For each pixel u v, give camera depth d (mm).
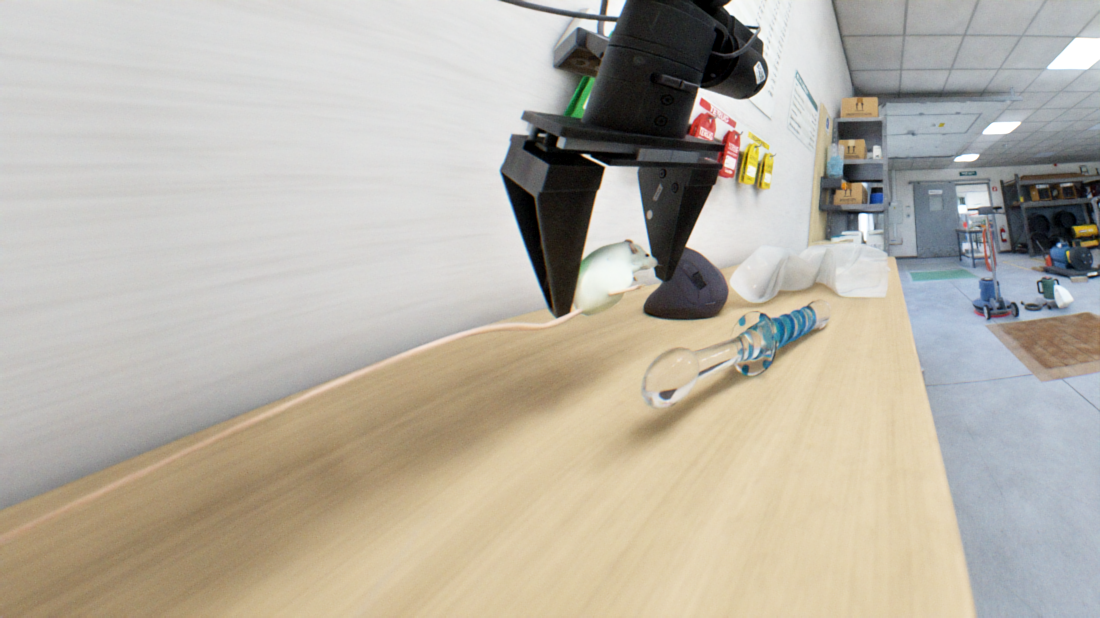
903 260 6962
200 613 81
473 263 203
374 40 169
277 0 152
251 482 110
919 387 146
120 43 135
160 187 138
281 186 151
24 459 134
